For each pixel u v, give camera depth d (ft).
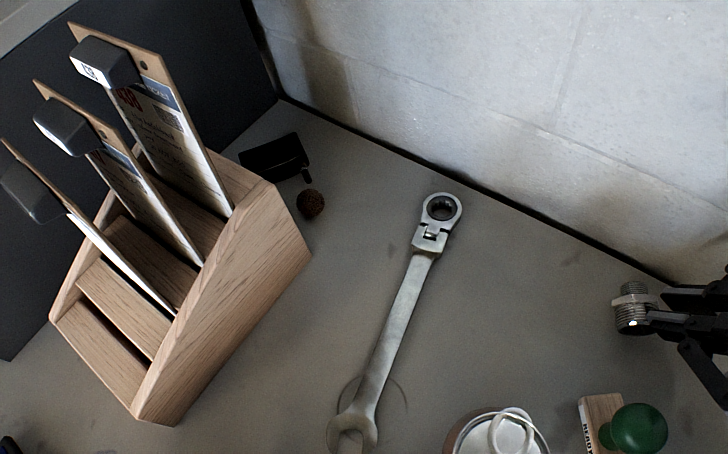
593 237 1.230
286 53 1.496
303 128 1.609
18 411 1.125
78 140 0.684
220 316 1.029
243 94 1.541
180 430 1.062
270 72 1.673
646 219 1.044
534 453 0.584
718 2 0.590
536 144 1.097
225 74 1.432
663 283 1.120
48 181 0.675
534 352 1.070
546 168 1.141
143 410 0.926
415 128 1.370
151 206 0.855
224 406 1.086
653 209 1.005
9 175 0.717
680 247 1.035
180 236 0.890
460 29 0.968
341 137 1.560
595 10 0.740
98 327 1.062
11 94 0.912
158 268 1.014
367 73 1.306
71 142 0.675
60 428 1.089
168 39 1.197
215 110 1.472
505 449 0.592
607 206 1.101
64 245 1.221
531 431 0.594
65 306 1.092
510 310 1.137
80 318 1.082
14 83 0.906
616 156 0.963
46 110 0.719
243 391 1.102
